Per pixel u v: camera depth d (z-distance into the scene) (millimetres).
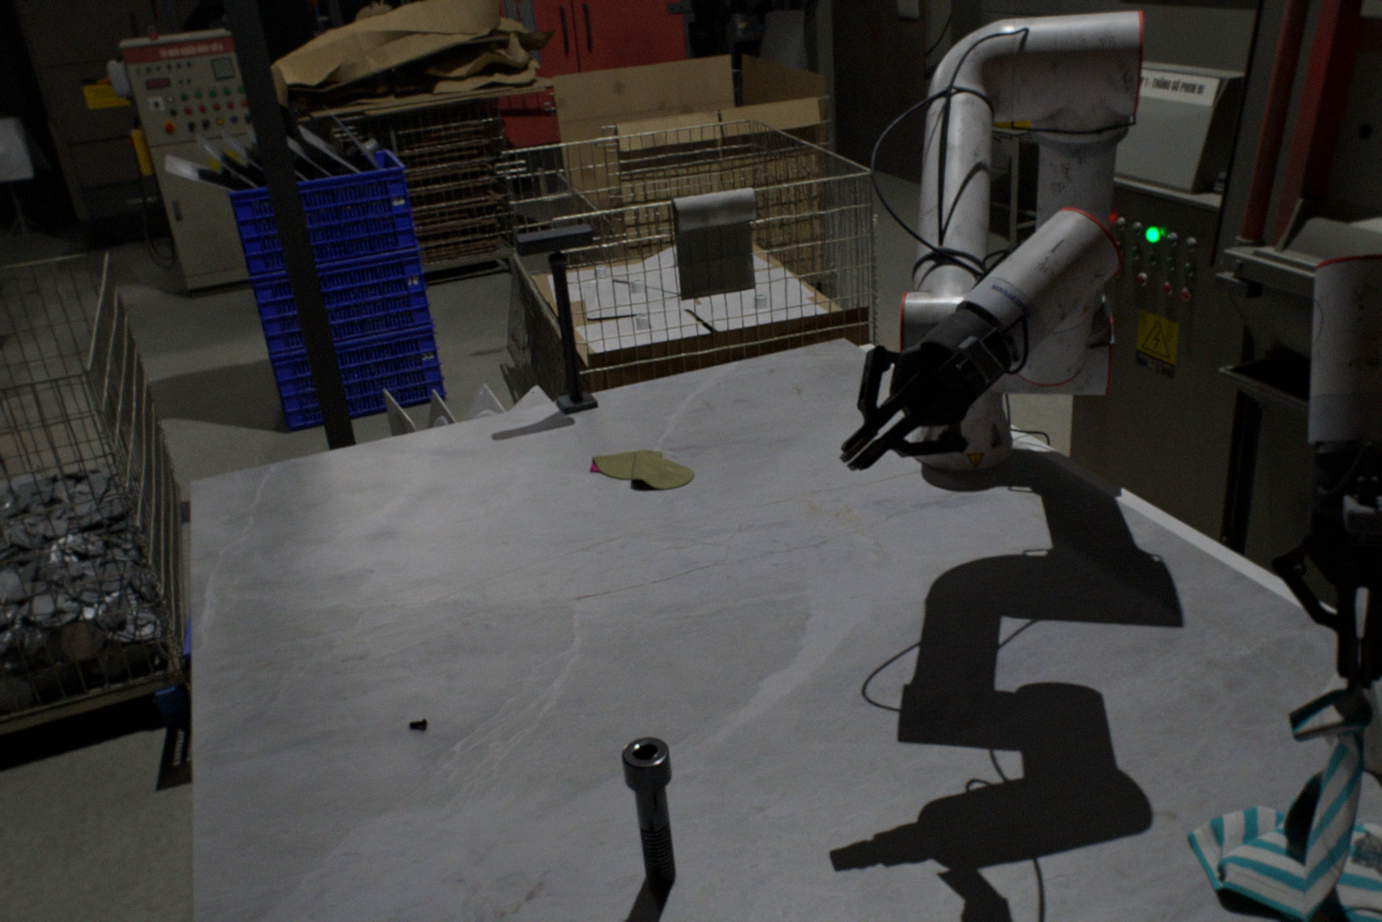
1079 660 1282
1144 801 1082
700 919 999
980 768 1140
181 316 6030
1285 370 2410
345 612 1502
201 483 1902
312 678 1374
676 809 1124
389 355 4548
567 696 1301
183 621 3042
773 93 5622
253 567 1631
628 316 4084
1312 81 1959
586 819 1121
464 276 6269
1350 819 897
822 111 5089
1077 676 1257
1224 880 988
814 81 5124
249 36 3153
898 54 7196
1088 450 3134
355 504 1785
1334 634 1286
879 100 7527
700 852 1070
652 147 4894
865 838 1069
